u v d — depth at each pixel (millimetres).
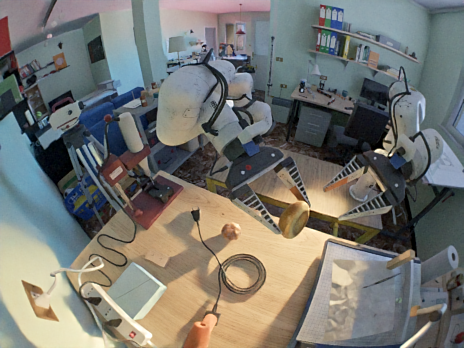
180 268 414
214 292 365
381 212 209
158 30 1945
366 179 690
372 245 1165
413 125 219
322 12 1375
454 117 703
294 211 247
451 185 524
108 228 490
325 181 883
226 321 302
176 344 240
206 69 275
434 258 307
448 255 226
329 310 270
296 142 2417
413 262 286
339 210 733
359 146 1513
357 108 1277
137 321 273
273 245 470
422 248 844
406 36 1020
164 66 2429
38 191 714
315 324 249
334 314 258
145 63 2190
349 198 783
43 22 864
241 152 281
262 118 683
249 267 421
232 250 462
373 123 1285
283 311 315
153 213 534
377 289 275
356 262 358
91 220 1399
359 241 752
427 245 789
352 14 1308
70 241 665
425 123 1251
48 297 133
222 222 535
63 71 2677
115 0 1686
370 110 1218
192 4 3500
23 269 141
